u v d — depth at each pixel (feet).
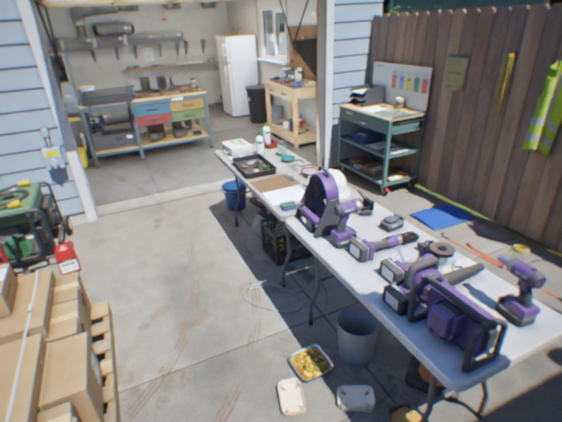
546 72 9.023
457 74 11.247
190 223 12.454
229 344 7.696
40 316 6.286
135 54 26.801
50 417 4.931
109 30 24.560
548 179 9.570
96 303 9.072
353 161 15.312
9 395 4.942
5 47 10.083
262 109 23.493
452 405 6.256
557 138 9.146
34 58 10.420
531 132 9.186
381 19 13.661
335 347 7.480
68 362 5.736
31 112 10.929
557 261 9.577
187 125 20.856
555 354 7.052
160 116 18.138
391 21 13.237
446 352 4.269
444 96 11.911
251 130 22.558
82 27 24.039
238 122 24.512
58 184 12.029
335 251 6.215
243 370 7.106
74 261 10.088
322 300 8.737
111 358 7.075
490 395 6.380
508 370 6.798
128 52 26.659
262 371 7.062
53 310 6.825
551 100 8.946
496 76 10.191
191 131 19.993
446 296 4.167
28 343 5.751
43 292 6.862
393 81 13.614
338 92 14.841
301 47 15.505
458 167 12.062
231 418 6.259
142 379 7.046
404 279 4.878
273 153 10.915
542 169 9.649
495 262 9.660
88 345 6.150
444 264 5.740
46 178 11.795
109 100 16.835
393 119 12.125
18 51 10.224
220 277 9.732
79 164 11.949
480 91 10.730
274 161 10.298
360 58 14.620
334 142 15.729
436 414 6.132
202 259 10.518
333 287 9.133
